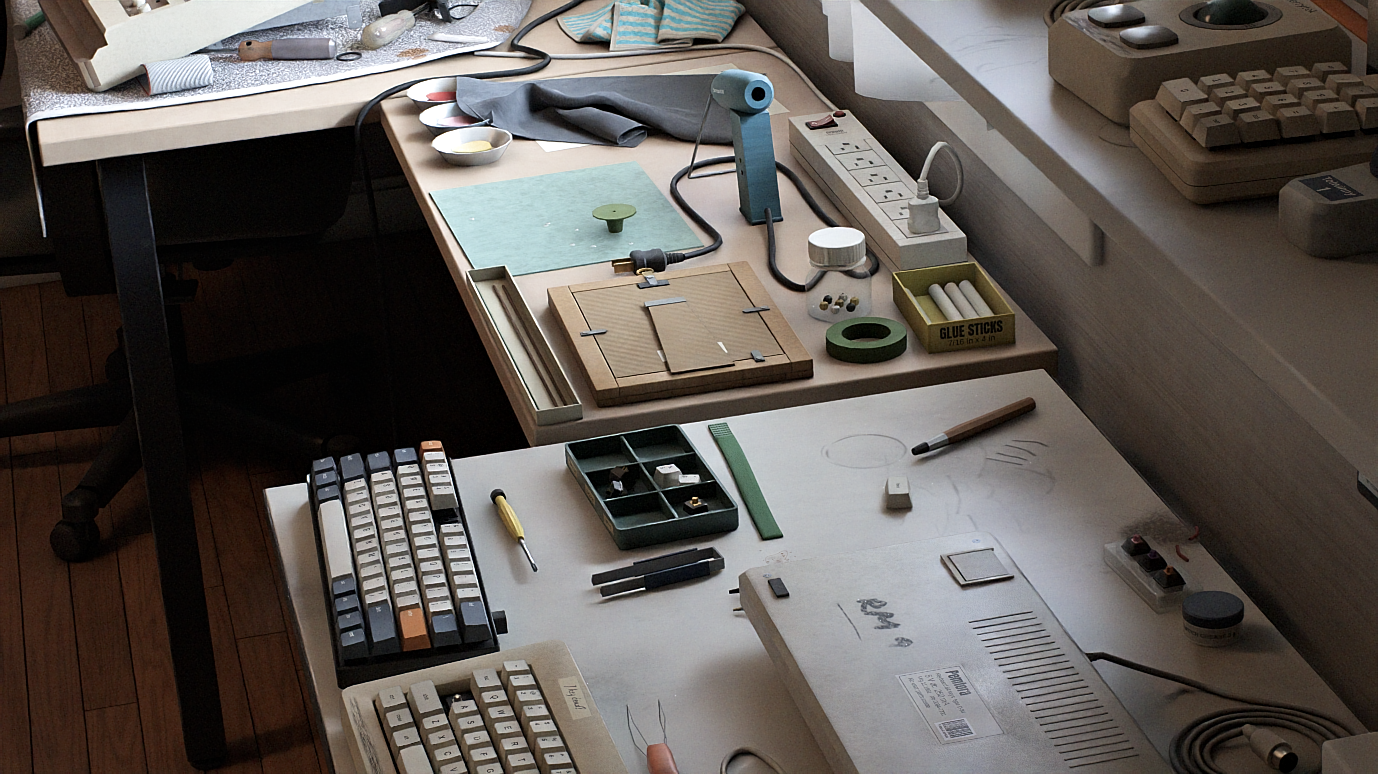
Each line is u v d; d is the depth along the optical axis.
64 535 3.709
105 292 3.562
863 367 2.272
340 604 1.907
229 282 4.573
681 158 2.730
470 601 1.900
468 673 1.812
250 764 3.252
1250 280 1.304
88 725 3.352
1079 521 2.014
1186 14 1.539
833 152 2.619
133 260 3.009
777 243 2.520
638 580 1.960
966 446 2.133
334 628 1.908
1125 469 2.082
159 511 3.117
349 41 3.116
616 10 3.055
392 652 1.859
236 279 4.583
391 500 2.041
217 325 4.417
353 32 3.140
